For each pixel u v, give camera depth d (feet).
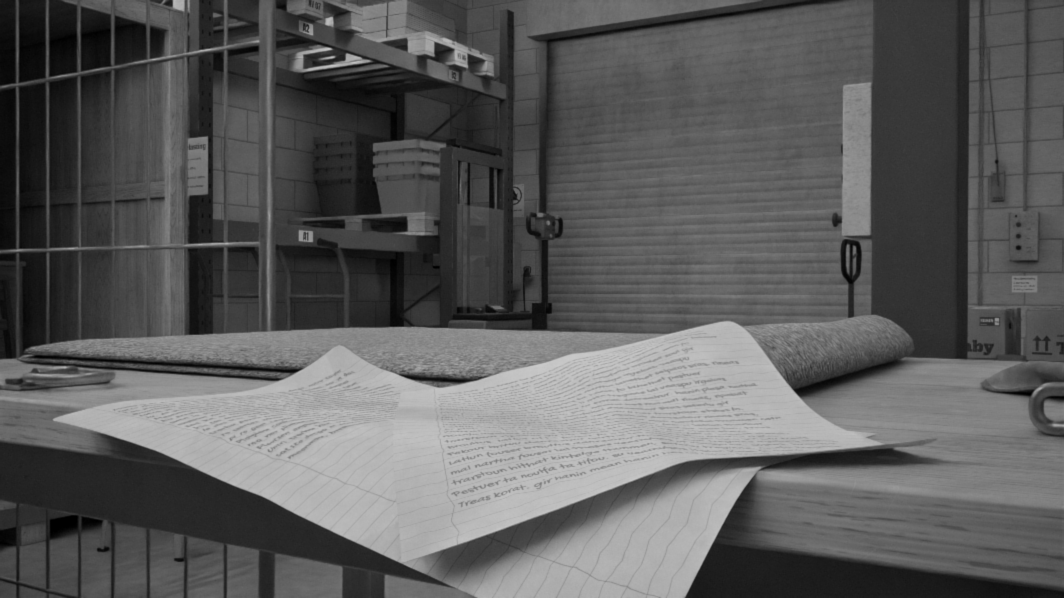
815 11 23.549
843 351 2.446
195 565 11.152
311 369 2.266
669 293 25.295
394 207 21.641
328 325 23.914
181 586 10.362
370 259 25.225
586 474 1.296
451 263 20.608
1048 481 1.173
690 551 1.158
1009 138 21.468
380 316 25.577
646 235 25.657
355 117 24.701
